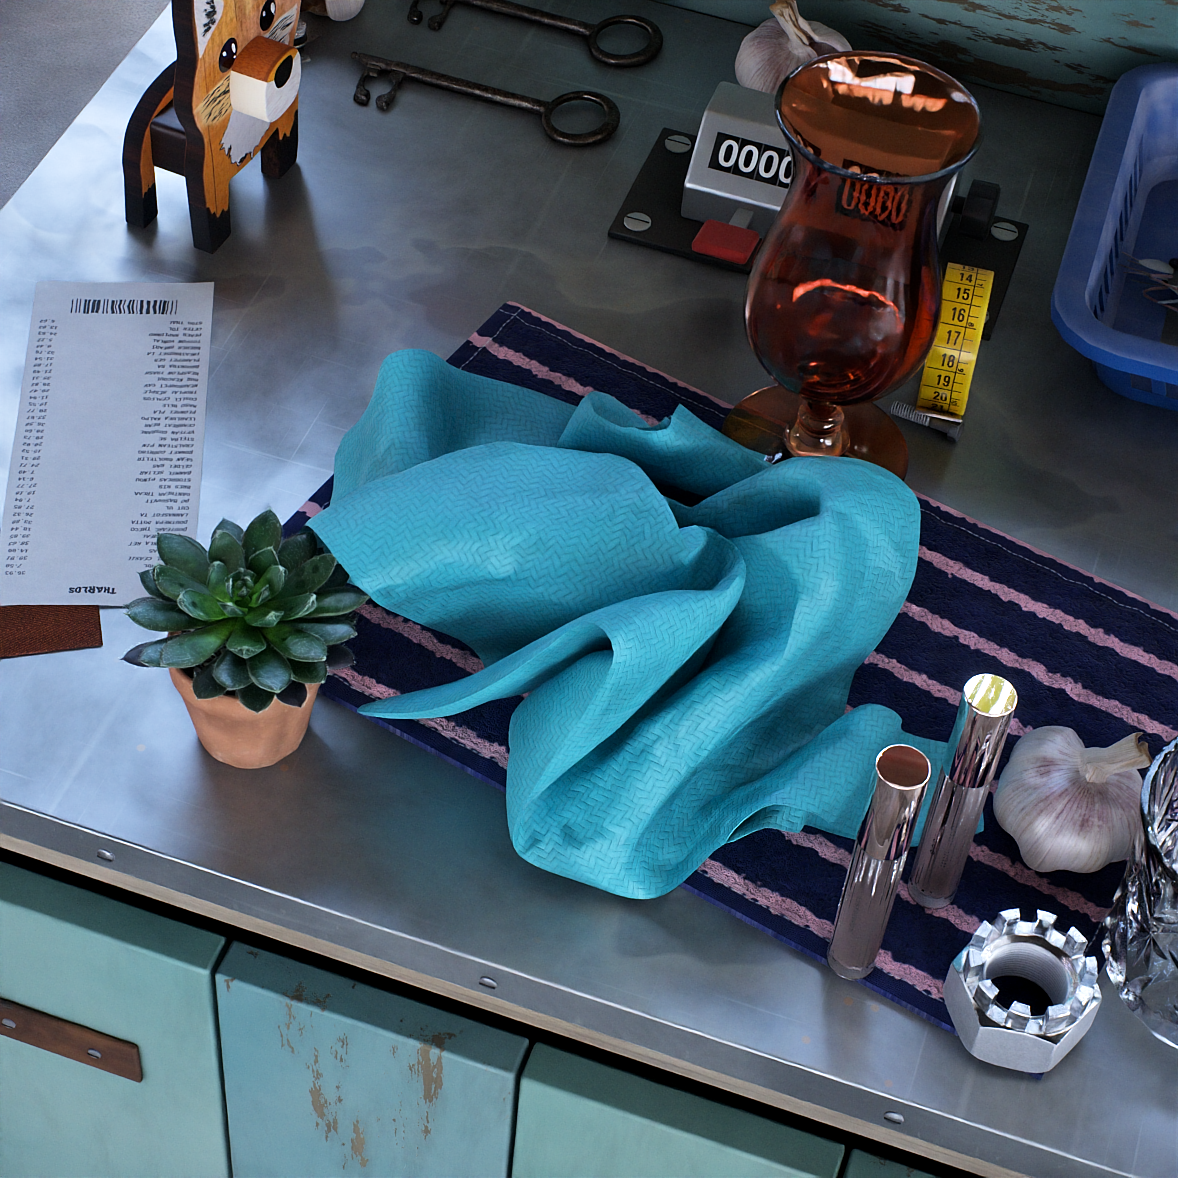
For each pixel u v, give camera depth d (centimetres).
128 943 94.9
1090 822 86.4
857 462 90.5
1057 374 107.8
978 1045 82.8
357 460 96.2
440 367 96.0
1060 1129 82.4
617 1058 125.5
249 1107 101.1
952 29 120.1
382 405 94.1
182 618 85.8
